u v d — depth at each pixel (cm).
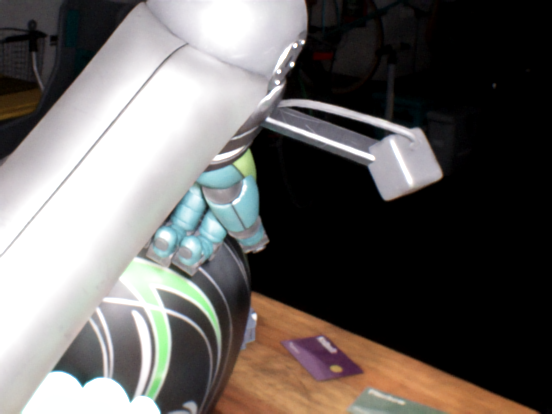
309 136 45.1
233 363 84.0
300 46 42.9
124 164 36.4
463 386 95.3
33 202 35.3
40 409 72.3
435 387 95.0
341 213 417.6
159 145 37.2
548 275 356.8
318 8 715.1
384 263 364.9
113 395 71.0
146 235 37.8
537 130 559.0
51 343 34.8
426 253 375.2
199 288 77.1
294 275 352.8
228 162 48.3
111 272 36.5
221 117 39.1
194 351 77.5
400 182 42.8
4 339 33.4
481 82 686.2
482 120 579.9
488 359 294.4
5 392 33.5
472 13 675.9
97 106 37.3
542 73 625.5
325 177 381.4
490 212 422.0
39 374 34.8
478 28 678.1
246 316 83.7
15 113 360.3
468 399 93.0
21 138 349.3
